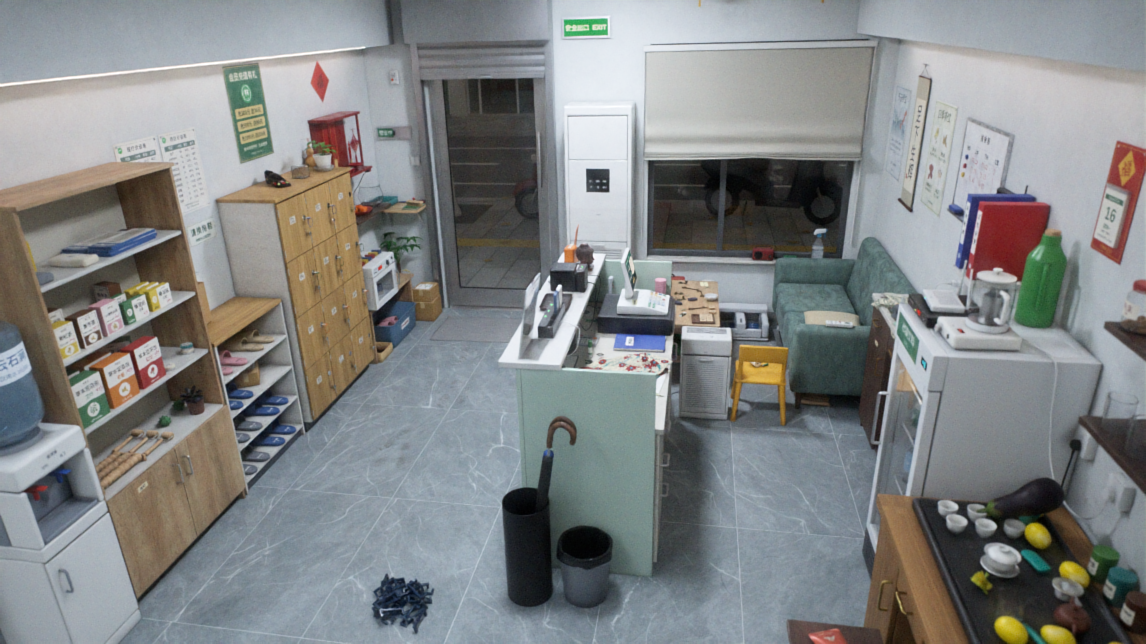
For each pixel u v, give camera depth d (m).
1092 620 2.102
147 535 3.292
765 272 5.990
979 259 2.987
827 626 2.508
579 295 3.780
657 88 5.574
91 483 2.946
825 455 4.265
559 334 3.323
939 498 2.682
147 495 3.282
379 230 6.346
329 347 4.794
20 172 2.966
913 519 2.576
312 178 4.639
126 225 3.511
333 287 4.814
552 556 3.437
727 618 3.140
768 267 5.970
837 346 4.512
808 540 3.587
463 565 3.492
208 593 3.368
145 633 3.156
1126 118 2.392
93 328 3.004
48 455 2.722
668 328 3.976
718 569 3.418
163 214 3.453
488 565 3.487
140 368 3.270
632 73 5.595
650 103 5.623
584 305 3.653
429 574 3.442
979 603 2.174
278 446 4.375
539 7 5.345
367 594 3.333
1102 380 2.467
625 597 3.271
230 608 3.277
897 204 5.091
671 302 4.184
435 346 5.849
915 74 4.791
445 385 5.219
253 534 3.750
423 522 3.800
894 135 5.229
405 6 5.507
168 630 3.168
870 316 4.982
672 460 4.262
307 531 3.760
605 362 3.684
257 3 4.027
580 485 3.260
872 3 4.767
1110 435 2.103
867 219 5.694
